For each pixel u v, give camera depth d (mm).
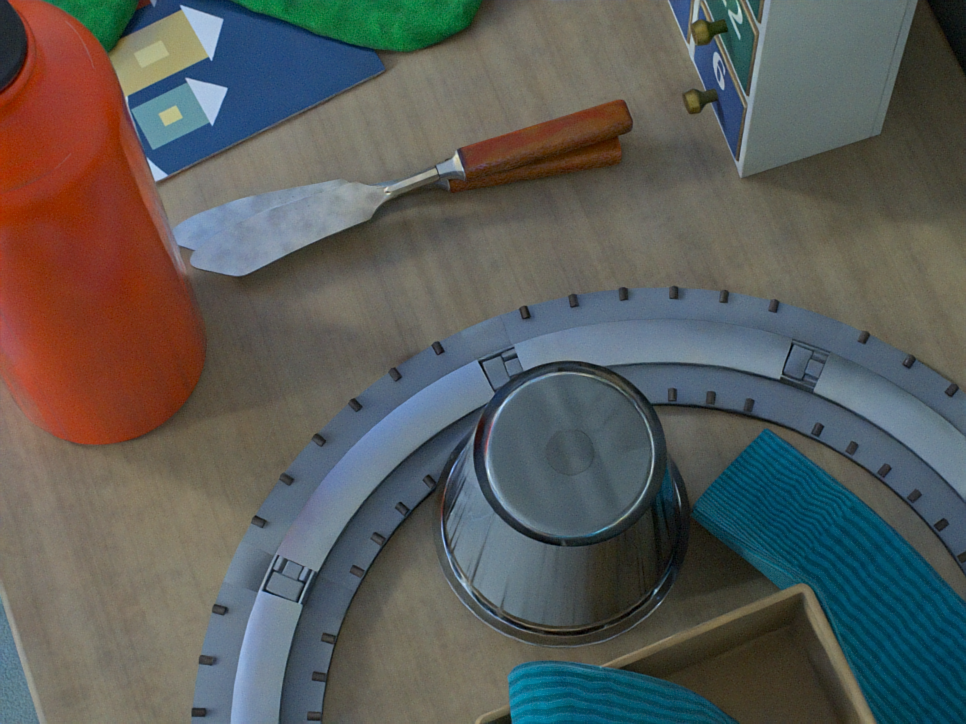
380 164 906
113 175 710
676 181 902
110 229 728
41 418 852
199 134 911
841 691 800
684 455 862
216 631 837
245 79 919
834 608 837
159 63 922
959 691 823
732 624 800
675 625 840
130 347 799
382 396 867
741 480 854
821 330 873
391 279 889
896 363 868
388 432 858
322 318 884
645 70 919
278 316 885
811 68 835
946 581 844
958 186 899
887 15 816
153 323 801
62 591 848
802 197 898
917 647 831
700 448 863
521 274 889
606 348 868
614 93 915
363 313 885
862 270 887
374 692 833
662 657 802
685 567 847
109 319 773
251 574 844
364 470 853
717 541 850
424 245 894
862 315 881
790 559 843
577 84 917
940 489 851
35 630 843
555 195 900
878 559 842
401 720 829
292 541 844
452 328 882
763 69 823
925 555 847
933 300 882
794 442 863
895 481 852
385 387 868
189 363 855
